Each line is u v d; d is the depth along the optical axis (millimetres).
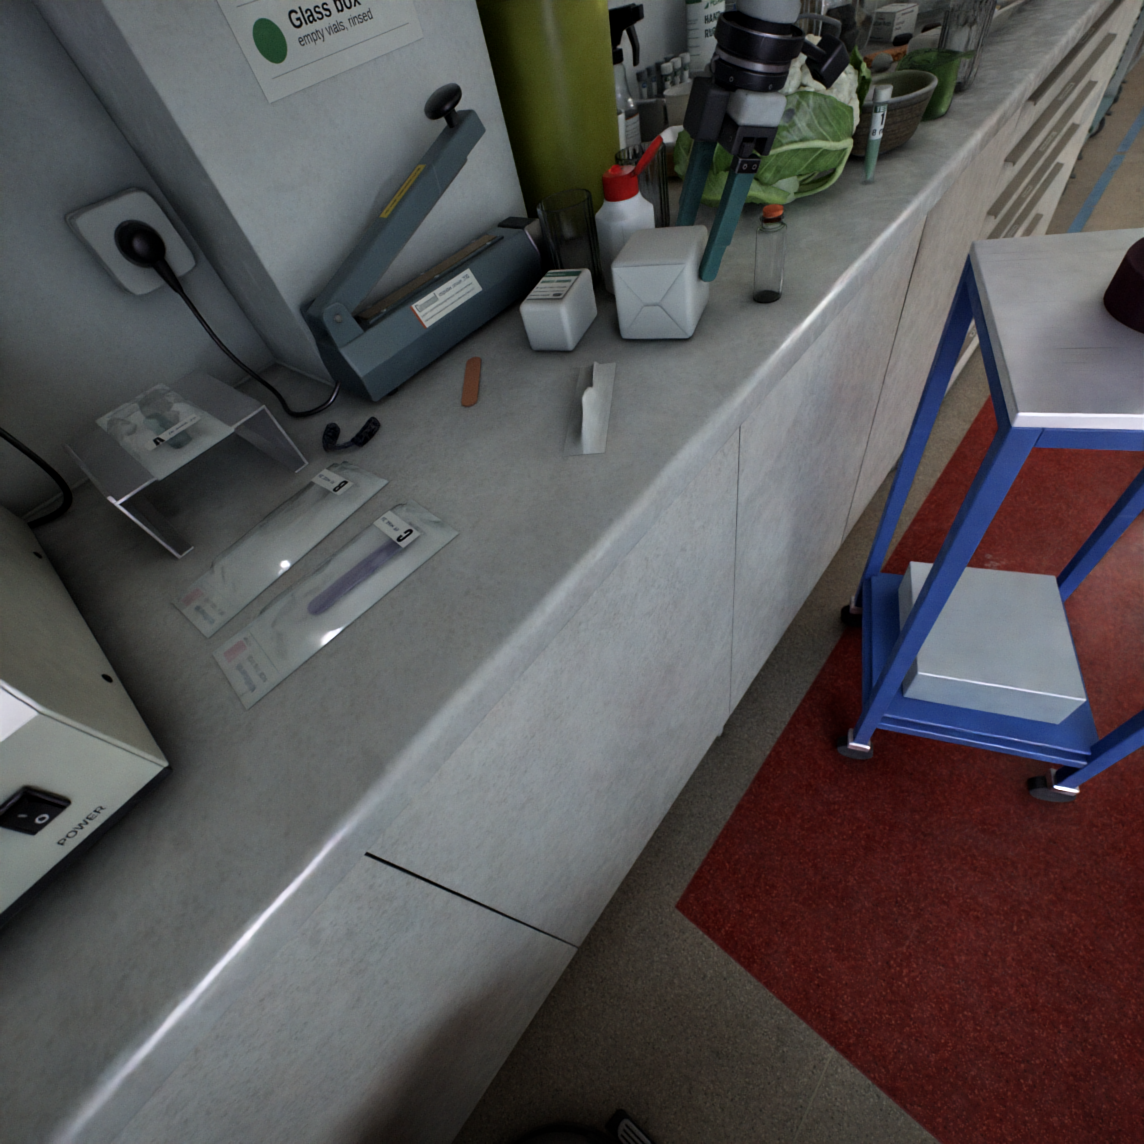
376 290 654
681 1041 966
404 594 422
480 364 624
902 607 1135
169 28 442
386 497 505
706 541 658
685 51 1102
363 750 344
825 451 916
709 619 793
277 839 318
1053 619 982
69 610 434
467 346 663
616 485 451
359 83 557
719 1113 901
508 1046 881
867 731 1079
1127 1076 837
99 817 319
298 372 715
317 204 571
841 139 634
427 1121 722
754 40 403
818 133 622
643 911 1101
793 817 1153
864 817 1126
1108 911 960
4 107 495
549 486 468
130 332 623
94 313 594
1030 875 1013
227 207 517
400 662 381
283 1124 449
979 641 984
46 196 535
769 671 1369
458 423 559
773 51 407
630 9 841
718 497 631
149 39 436
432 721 347
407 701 360
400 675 374
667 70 970
